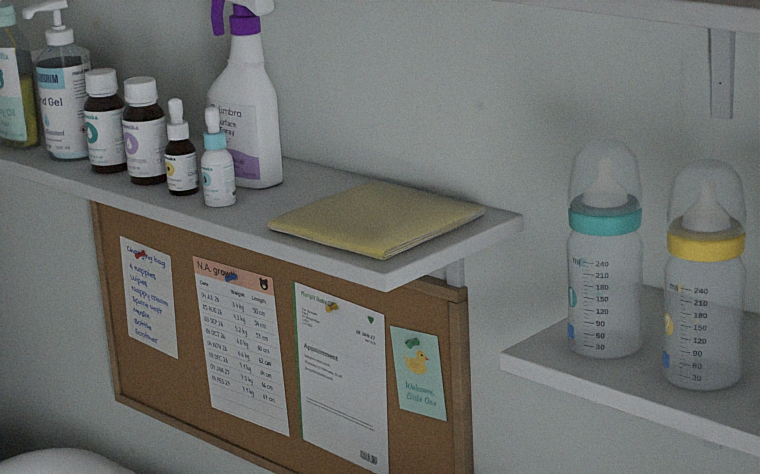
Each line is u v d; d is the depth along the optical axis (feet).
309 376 5.769
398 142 5.112
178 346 6.351
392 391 5.455
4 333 7.495
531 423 5.065
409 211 4.773
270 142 5.146
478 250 4.672
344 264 4.484
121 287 6.526
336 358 5.620
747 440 3.626
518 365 4.097
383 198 4.910
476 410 5.237
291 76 5.397
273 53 5.429
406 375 5.367
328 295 5.542
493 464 5.258
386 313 5.350
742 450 3.646
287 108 5.465
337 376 5.648
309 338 5.698
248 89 5.068
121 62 6.105
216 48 5.649
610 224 3.906
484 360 5.134
